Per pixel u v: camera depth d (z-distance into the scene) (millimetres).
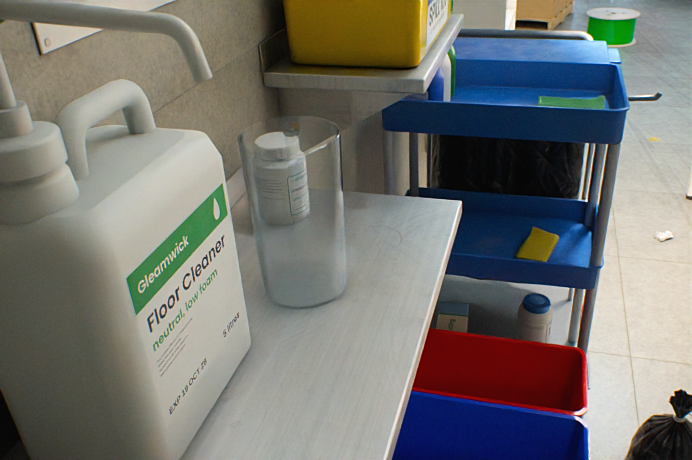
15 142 389
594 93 1572
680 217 2841
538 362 1576
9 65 503
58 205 411
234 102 876
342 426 545
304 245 798
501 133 1361
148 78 681
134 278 429
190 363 513
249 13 895
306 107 1014
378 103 981
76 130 442
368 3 898
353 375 598
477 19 2111
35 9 350
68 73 566
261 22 934
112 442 473
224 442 535
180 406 504
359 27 918
